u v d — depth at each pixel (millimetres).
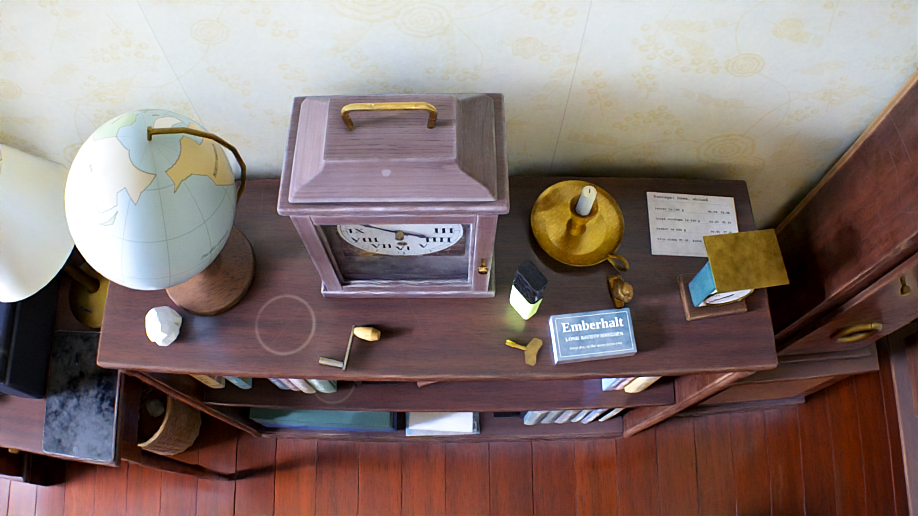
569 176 1062
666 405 1245
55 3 643
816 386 1516
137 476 1663
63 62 746
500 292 919
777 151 970
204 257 710
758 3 671
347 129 645
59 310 1114
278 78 818
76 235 648
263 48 761
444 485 1673
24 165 775
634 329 895
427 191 647
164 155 644
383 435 1632
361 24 730
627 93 850
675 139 951
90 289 1087
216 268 903
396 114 652
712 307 894
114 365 874
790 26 700
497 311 908
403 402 1242
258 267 935
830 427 1706
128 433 1110
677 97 853
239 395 1245
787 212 1173
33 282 810
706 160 1005
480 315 905
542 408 1236
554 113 898
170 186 642
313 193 648
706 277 837
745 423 1724
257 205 976
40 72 759
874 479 1630
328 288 870
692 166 1024
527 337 892
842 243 920
